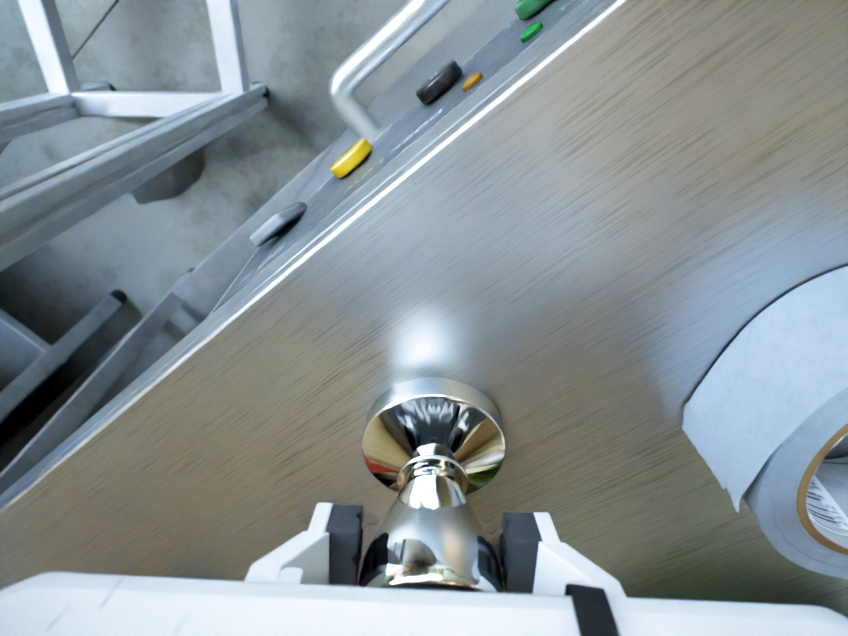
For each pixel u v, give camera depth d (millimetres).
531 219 174
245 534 261
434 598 119
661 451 225
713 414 192
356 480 239
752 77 150
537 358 202
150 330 988
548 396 211
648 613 117
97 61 979
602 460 228
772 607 121
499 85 167
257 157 1064
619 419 216
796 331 172
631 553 260
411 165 169
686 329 193
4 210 392
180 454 234
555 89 153
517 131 160
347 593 119
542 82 152
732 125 157
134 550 270
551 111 156
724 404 188
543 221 174
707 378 201
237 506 250
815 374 159
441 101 252
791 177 164
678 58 148
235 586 119
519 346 199
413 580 143
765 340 181
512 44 231
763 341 181
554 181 167
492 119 158
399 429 202
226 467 237
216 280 1073
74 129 1044
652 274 182
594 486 236
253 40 955
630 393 209
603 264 181
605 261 181
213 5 807
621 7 142
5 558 277
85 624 106
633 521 248
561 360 202
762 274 181
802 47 146
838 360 156
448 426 199
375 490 242
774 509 176
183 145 668
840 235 173
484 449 206
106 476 243
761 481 170
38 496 251
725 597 276
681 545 256
